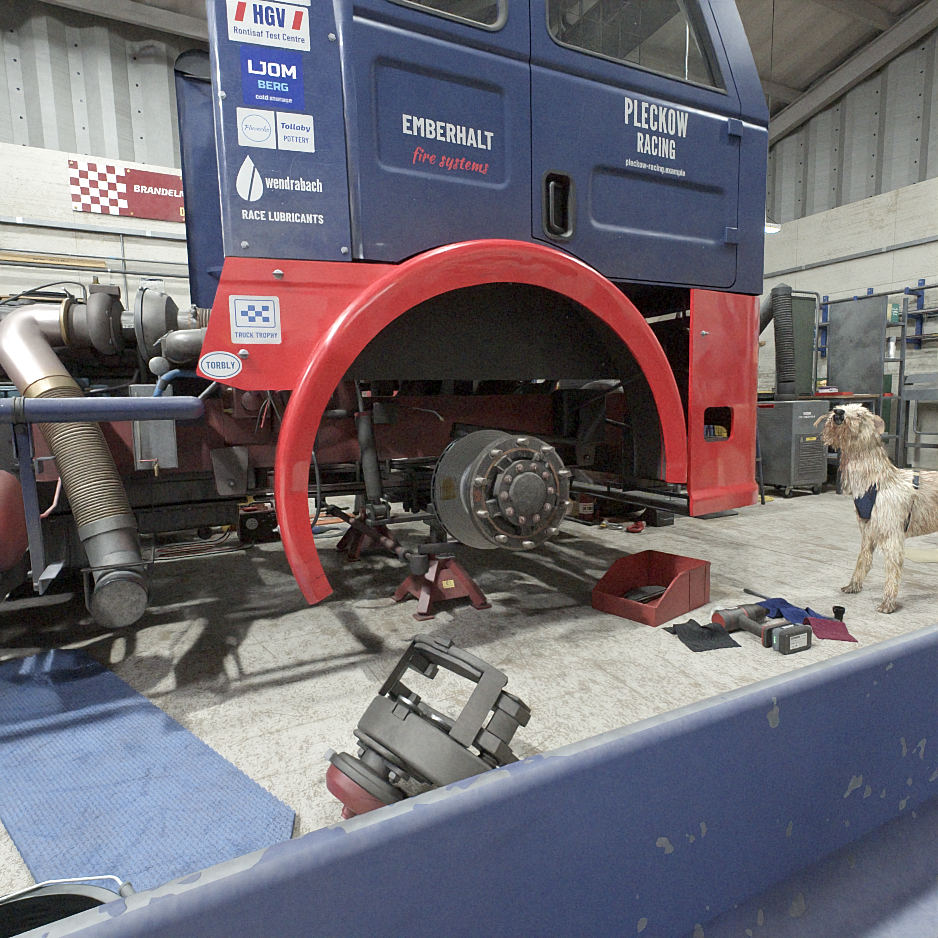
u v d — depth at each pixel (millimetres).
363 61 1722
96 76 5688
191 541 3959
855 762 79
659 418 2397
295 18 1667
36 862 1173
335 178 1710
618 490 3649
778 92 7833
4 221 5385
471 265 1830
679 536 3814
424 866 51
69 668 2030
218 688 1897
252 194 1651
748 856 71
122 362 2266
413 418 2626
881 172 7263
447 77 1845
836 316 5709
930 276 6832
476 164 1903
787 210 8371
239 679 1955
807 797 75
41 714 1726
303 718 1704
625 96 2144
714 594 2692
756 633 2161
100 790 1380
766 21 6798
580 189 2089
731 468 2474
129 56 5852
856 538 3680
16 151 5426
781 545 3541
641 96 2179
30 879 1157
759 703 70
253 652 2164
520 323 2264
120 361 2233
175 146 6016
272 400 2072
